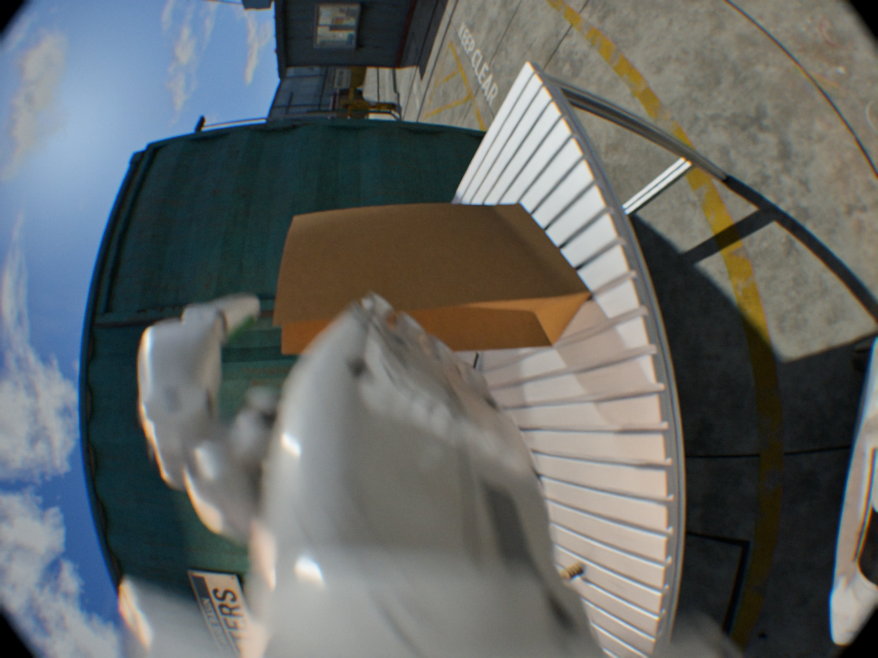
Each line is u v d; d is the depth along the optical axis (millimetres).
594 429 339
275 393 1148
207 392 58
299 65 4470
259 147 1331
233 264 1150
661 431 236
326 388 55
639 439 258
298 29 3663
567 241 367
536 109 372
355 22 3860
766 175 448
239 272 1157
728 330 645
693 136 644
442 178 1561
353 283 296
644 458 249
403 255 333
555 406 400
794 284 428
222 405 1071
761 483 474
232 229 1178
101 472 763
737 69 399
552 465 402
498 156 505
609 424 301
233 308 102
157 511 820
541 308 360
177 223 1120
